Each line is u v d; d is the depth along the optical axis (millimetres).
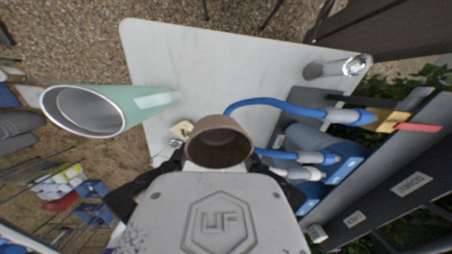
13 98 1003
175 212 68
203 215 69
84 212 1970
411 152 209
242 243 59
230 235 62
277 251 58
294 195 110
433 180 198
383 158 214
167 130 470
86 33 829
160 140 494
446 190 186
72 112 188
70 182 1423
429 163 203
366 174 238
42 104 155
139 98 198
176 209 70
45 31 812
